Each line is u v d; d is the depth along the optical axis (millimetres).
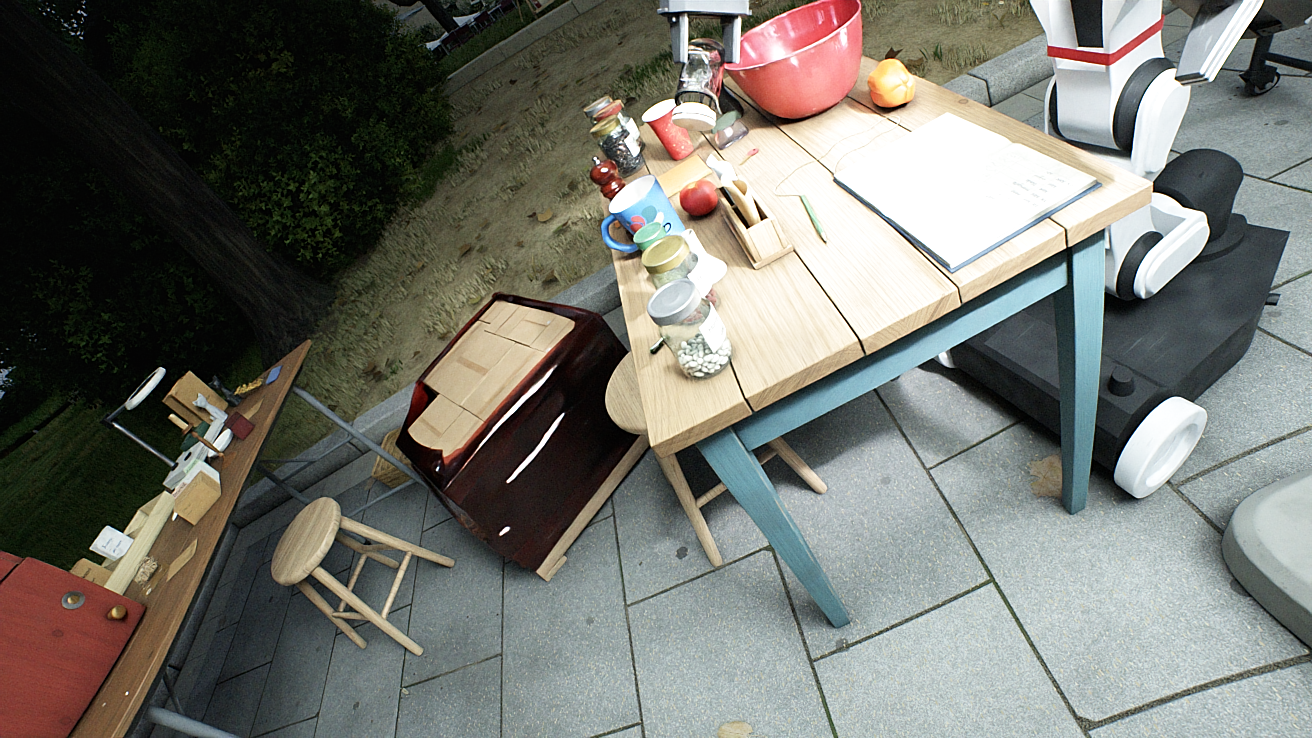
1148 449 878
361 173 3941
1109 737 786
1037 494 1100
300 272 3954
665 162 1239
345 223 3933
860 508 1305
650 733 1180
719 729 1114
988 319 695
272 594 2324
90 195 3706
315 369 3396
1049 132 929
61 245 3417
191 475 1270
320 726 1649
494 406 1489
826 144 953
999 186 658
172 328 3856
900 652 1047
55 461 6775
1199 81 392
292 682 1861
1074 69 794
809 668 1117
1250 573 781
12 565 896
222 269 3509
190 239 3335
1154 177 847
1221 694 755
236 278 3569
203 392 1678
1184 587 857
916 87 940
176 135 3652
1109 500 1013
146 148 3003
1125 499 997
